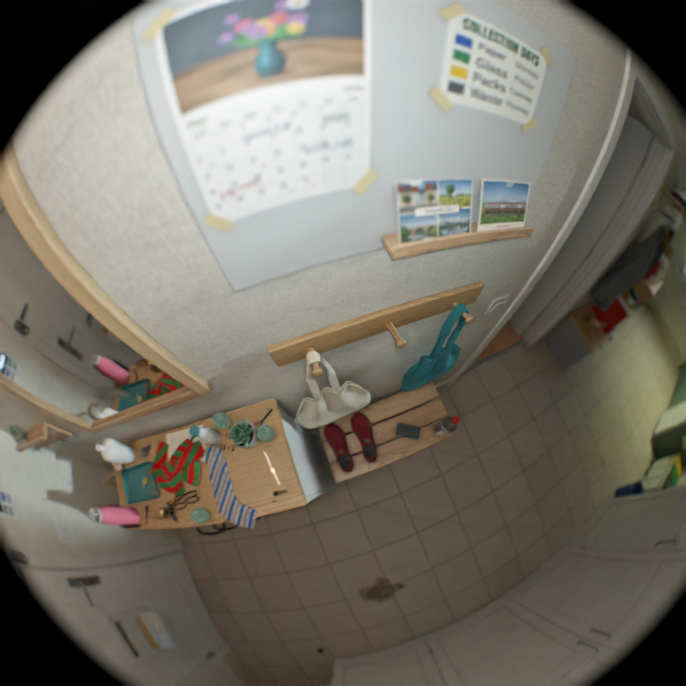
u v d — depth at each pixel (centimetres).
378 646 87.1
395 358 91.2
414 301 61.0
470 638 69.0
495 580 107.4
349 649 85.8
